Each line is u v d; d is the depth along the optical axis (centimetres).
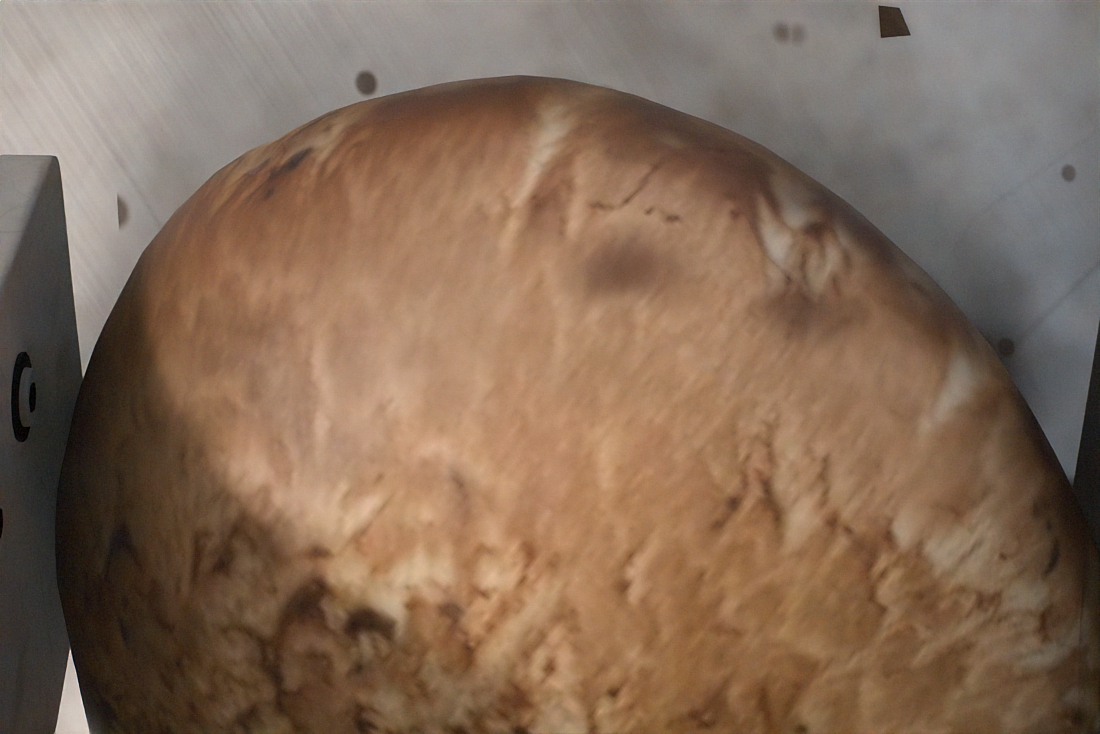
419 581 10.2
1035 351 13.6
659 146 10.5
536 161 10.4
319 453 10.3
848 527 10.2
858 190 13.5
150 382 10.9
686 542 10.1
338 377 10.3
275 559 10.4
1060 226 13.5
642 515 10.1
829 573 10.2
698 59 13.4
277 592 10.4
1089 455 12.4
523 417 10.1
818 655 10.3
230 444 10.5
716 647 10.2
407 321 10.3
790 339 10.2
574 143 10.5
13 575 11.3
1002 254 13.6
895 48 13.4
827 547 10.2
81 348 13.6
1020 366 13.6
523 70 13.4
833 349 10.3
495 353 10.2
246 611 10.5
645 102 10.8
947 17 13.4
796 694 10.3
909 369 10.4
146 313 11.2
